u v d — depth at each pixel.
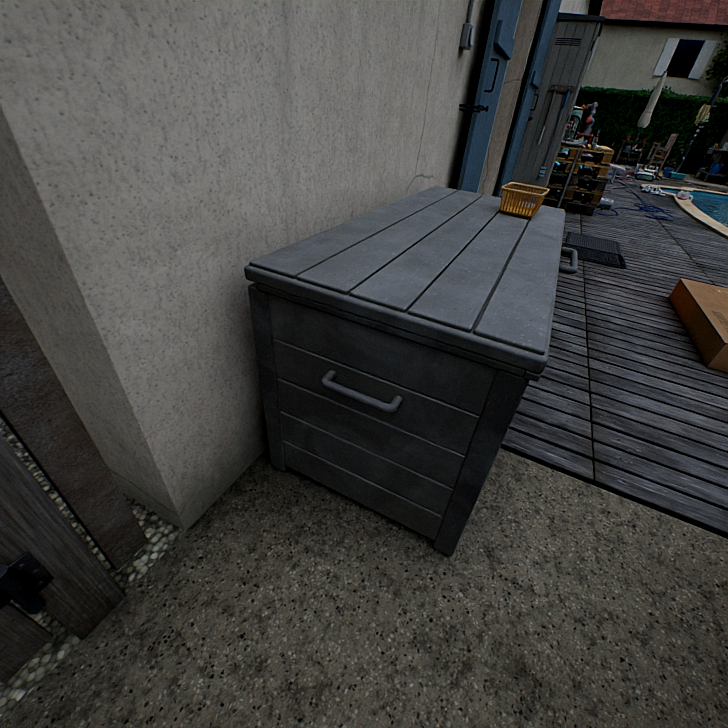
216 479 0.917
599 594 0.845
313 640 0.721
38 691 0.625
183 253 0.622
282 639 0.717
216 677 0.662
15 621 0.556
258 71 0.642
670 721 0.673
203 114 0.575
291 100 0.737
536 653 0.739
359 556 0.863
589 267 2.835
